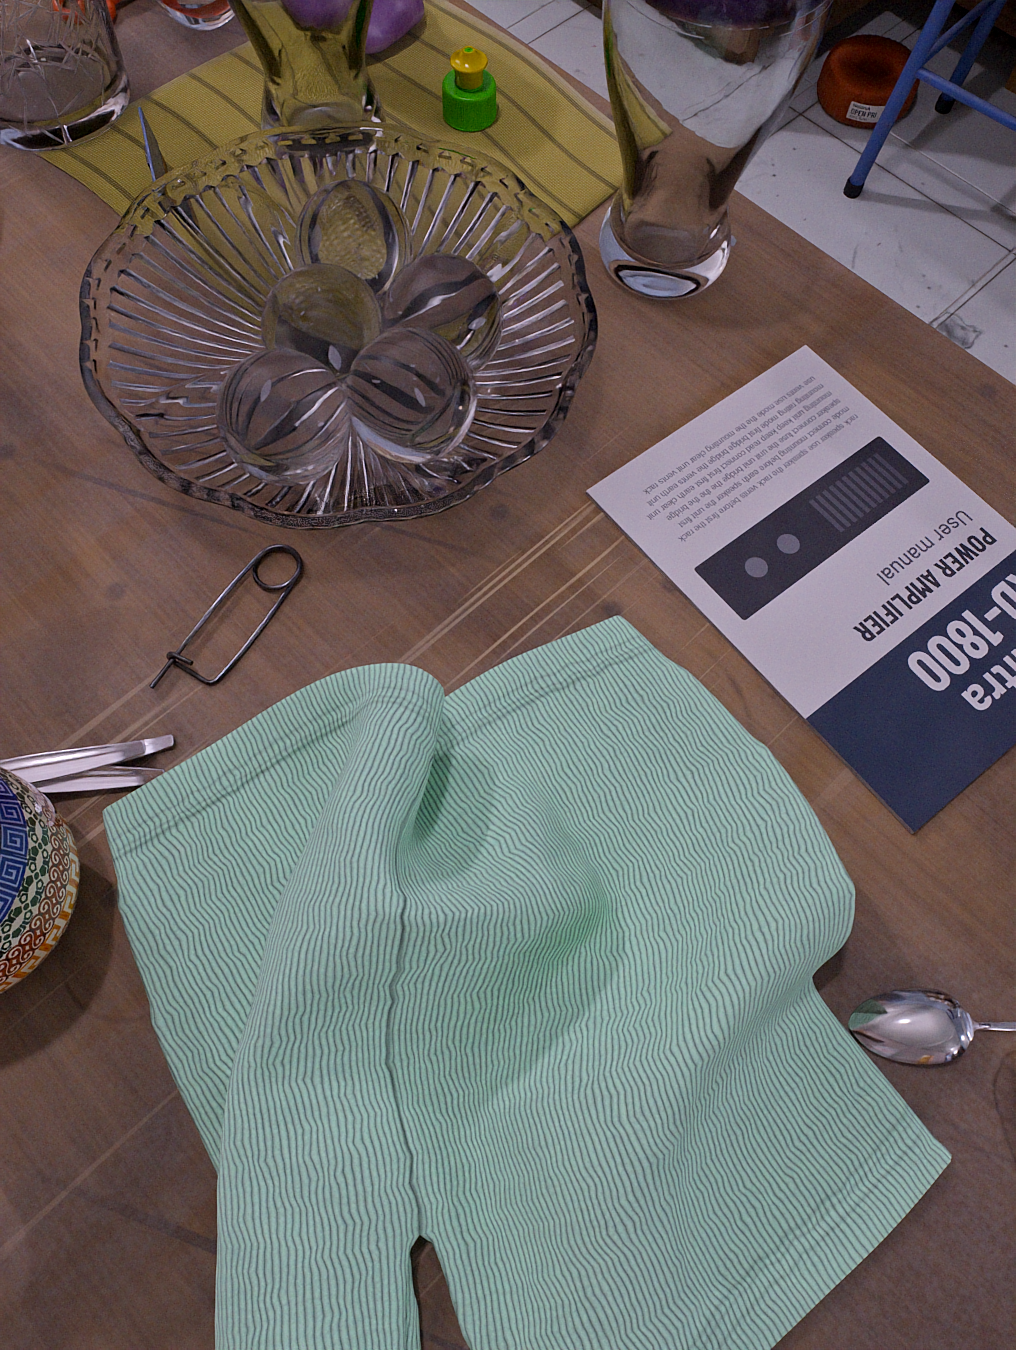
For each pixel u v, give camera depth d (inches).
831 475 18.88
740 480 18.80
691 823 15.78
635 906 15.44
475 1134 14.06
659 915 15.18
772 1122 14.17
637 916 15.35
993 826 16.26
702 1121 13.61
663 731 16.62
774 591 17.83
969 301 64.84
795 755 16.71
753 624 17.55
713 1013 13.09
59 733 16.65
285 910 13.85
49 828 13.79
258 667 17.20
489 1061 14.49
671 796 16.13
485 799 15.78
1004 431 19.54
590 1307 12.73
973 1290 13.57
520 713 16.77
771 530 18.35
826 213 67.89
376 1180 13.14
